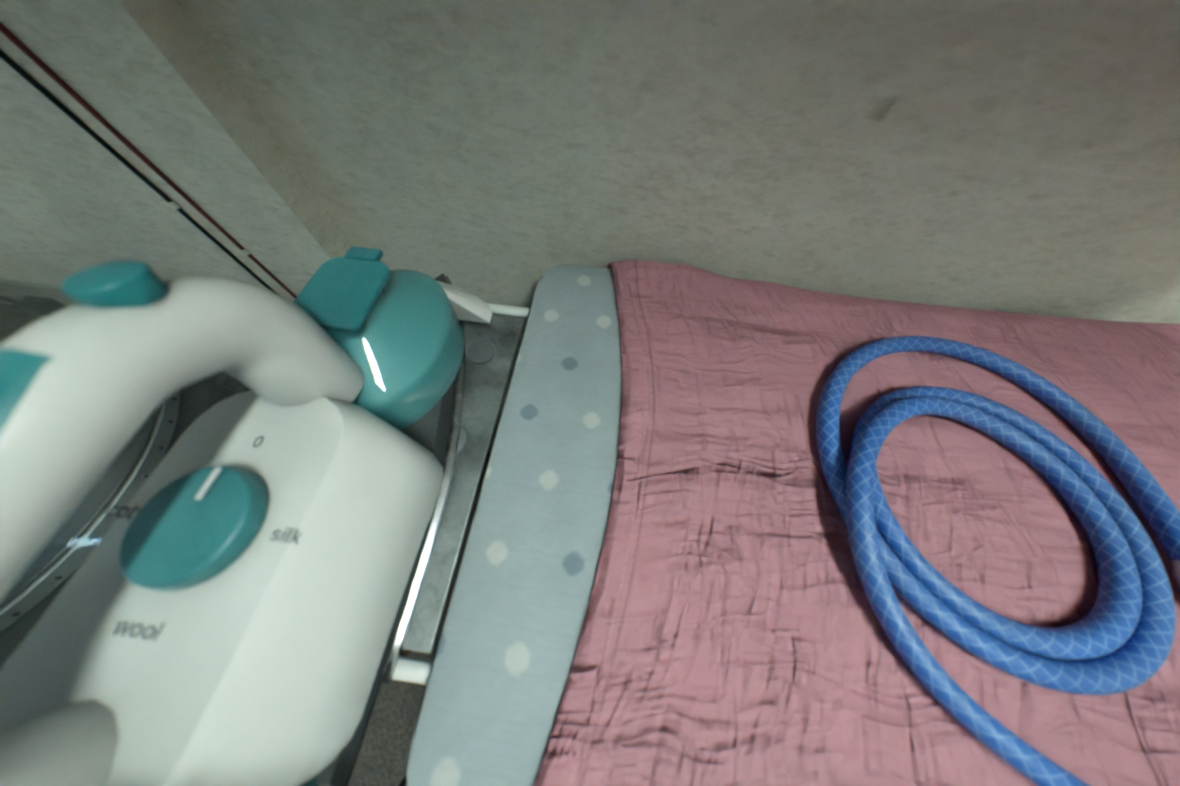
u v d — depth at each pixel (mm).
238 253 330
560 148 236
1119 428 224
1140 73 170
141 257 355
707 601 169
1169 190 212
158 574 113
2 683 105
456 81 209
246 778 107
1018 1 155
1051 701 153
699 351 246
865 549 167
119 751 98
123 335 91
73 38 188
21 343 82
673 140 223
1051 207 229
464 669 155
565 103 212
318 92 225
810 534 186
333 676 130
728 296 273
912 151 211
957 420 216
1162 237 237
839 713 150
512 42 190
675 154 230
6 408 77
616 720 147
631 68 193
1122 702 154
